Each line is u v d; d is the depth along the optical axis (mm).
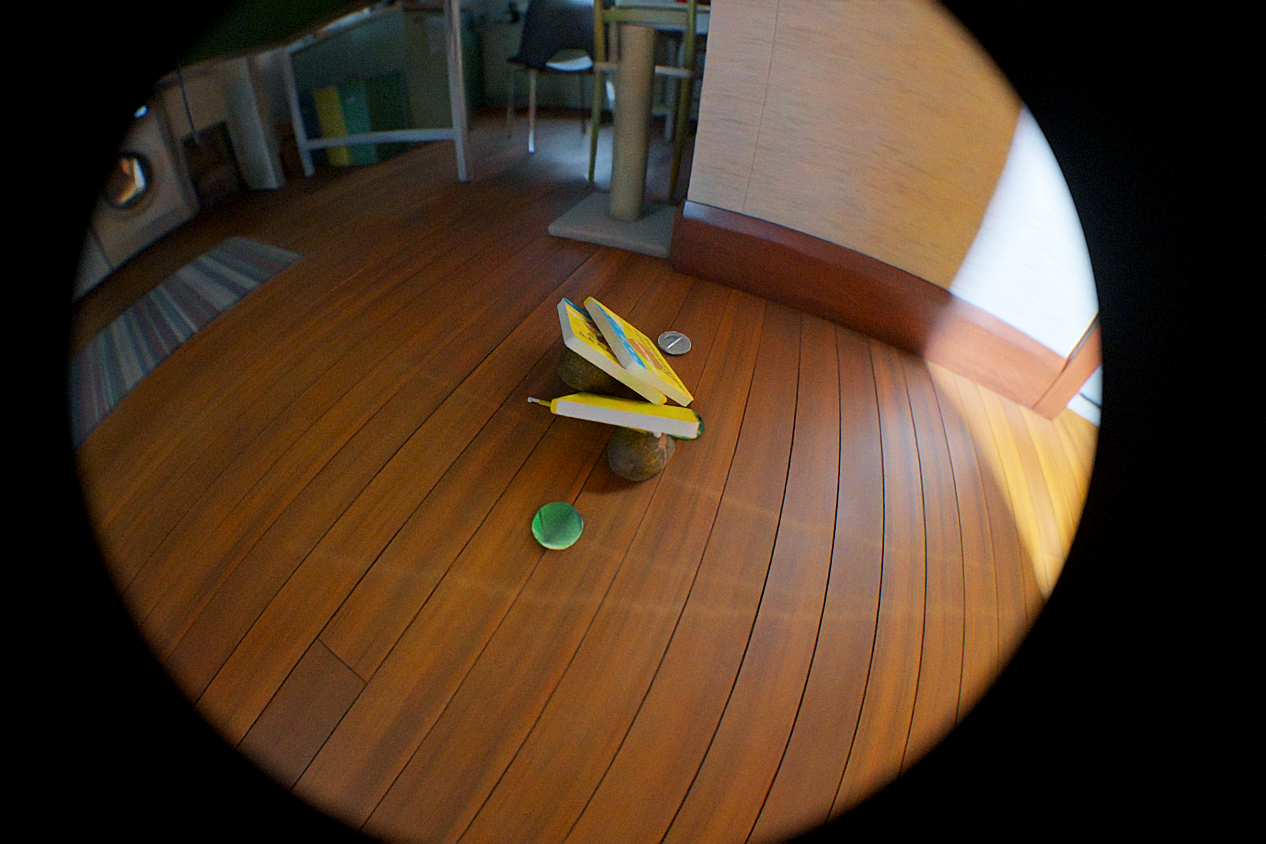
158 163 1140
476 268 854
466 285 801
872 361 659
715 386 602
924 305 607
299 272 877
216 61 892
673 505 455
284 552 371
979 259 498
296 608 324
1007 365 550
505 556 404
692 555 407
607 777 232
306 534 394
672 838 179
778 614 348
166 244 1266
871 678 273
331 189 1457
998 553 344
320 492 440
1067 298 396
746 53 505
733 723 266
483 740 255
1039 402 530
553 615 357
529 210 1116
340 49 1639
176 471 421
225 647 263
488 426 537
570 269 852
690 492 468
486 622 347
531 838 181
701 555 407
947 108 379
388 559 388
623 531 431
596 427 541
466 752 244
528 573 391
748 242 734
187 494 398
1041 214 363
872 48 389
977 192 432
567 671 314
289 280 849
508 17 2825
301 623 312
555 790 221
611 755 250
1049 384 494
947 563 355
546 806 208
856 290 675
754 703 279
